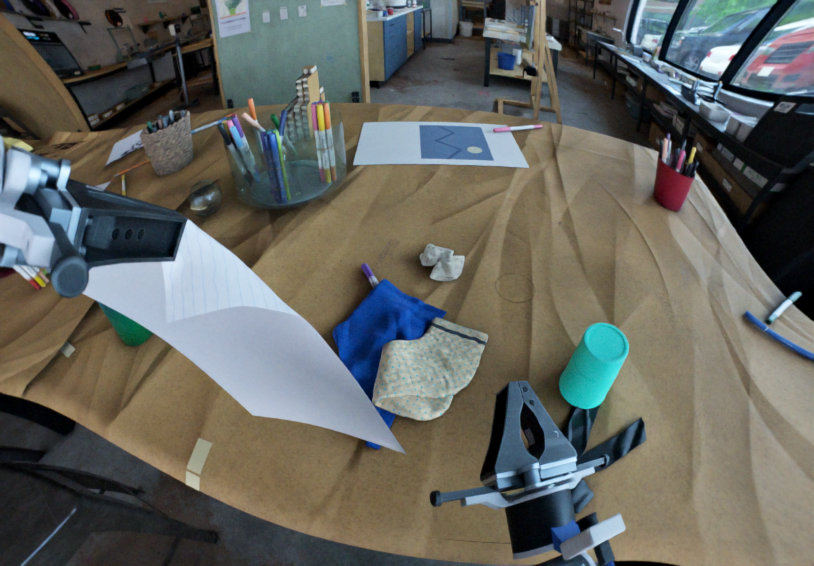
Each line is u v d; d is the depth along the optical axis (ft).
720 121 6.667
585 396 1.542
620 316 1.973
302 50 9.578
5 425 4.206
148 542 3.269
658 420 1.503
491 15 27.925
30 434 4.106
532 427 1.048
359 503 1.351
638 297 2.069
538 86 10.225
